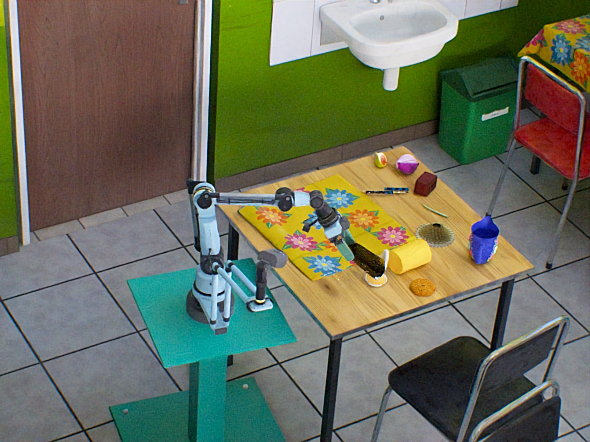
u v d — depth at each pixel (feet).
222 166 21.147
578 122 19.340
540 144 20.249
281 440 17.490
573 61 20.549
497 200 21.723
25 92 19.062
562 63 20.772
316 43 20.735
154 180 21.015
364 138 22.303
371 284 16.039
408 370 16.444
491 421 14.113
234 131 20.894
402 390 16.205
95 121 19.898
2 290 19.405
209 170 21.269
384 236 16.750
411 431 17.807
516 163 22.526
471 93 21.594
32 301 19.268
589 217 21.530
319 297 15.839
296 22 20.335
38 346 18.589
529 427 14.531
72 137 19.850
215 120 20.634
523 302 19.885
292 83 20.952
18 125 19.030
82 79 19.407
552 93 19.511
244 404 17.933
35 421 17.544
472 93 21.602
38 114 19.358
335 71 21.248
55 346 18.609
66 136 19.789
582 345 19.260
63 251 20.134
